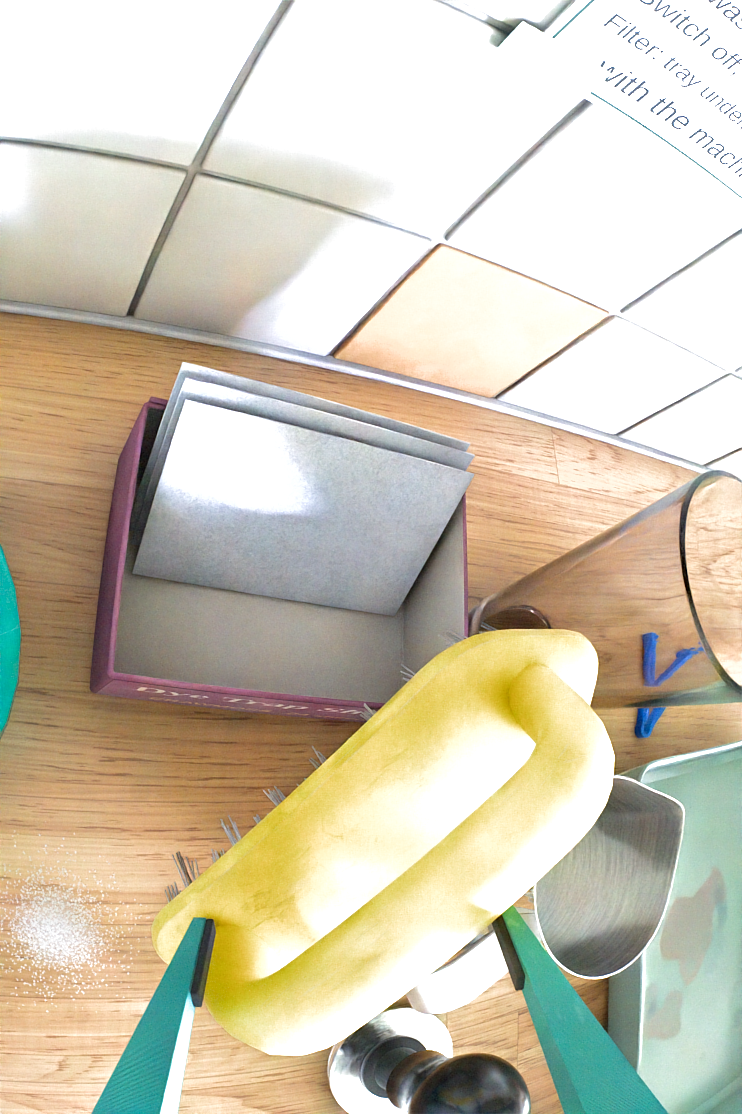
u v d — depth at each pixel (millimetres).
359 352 352
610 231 259
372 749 195
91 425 293
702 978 375
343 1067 254
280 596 307
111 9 147
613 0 147
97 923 239
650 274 285
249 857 185
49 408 285
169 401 248
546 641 212
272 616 306
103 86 177
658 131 199
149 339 316
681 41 158
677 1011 358
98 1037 222
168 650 281
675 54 164
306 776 298
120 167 215
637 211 245
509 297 308
